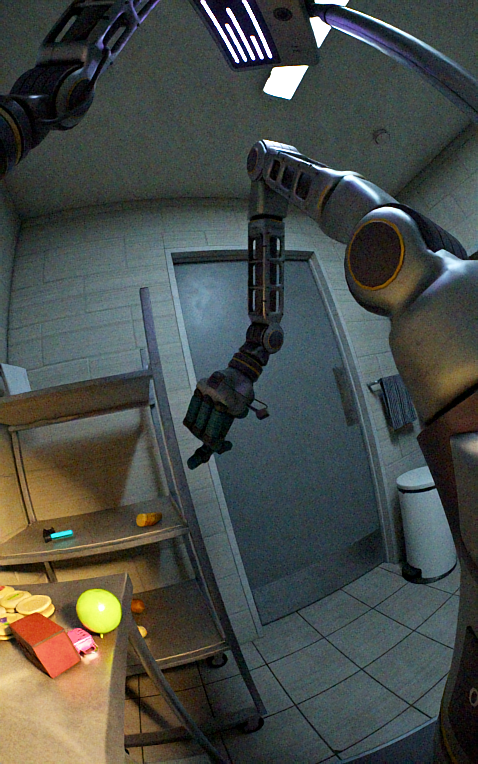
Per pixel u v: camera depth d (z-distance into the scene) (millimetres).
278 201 566
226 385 635
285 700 616
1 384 930
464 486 133
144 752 352
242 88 796
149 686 747
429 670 519
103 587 394
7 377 793
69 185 1078
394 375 1520
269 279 635
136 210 1357
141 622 689
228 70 687
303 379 1521
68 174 1006
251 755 358
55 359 1090
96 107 703
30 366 1047
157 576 1024
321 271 1639
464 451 130
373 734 337
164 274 1324
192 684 769
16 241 1104
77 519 816
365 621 976
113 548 531
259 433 1385
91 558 959
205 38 504
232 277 1529
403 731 300
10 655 162
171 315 1292
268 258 617
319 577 1308
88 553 508
